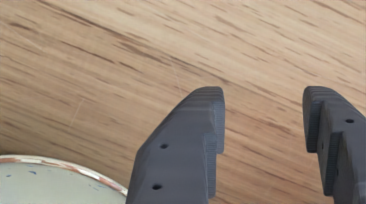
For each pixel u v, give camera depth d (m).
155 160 0.129
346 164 0.133
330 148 0.139
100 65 0.255
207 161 0.139
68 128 0.269
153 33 0.249
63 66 0.254
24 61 0.251
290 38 0.254
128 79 0.259
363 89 0.268
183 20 0.247
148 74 0.258
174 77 0.260
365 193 0.124
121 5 0.242
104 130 0.270
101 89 0.260
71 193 0.275
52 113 0.265
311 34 0.253
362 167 0.129
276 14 0.248
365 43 0.257
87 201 0.278
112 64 0.255
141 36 0.249
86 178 0.263
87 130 0.270
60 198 0.277
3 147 0.272
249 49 0.255
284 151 0.282
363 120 0.140
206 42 0.252
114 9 0.243
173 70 0.258
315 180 0.291
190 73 0.259
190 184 0.124
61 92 0.260
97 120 0.268
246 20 0.249
